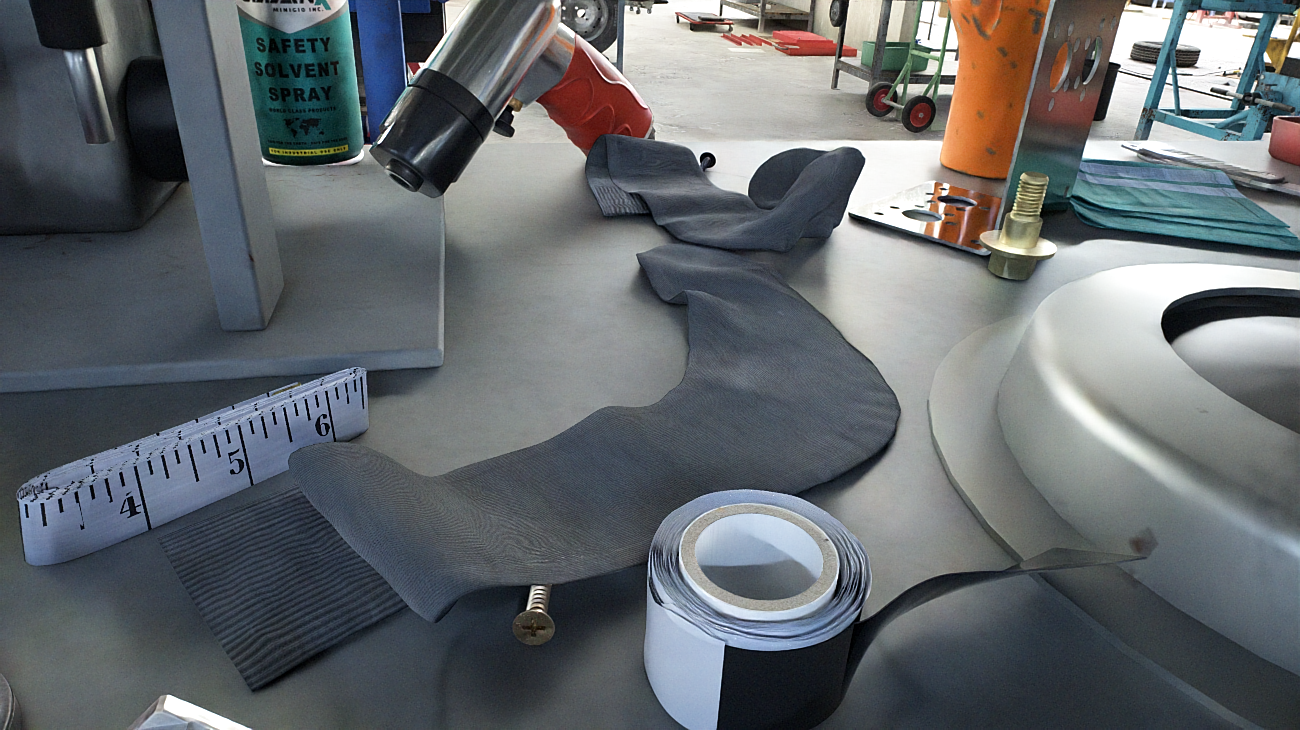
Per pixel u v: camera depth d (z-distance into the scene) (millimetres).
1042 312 272
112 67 341
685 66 6268
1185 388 222
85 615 183
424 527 188
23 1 314
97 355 269
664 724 165
